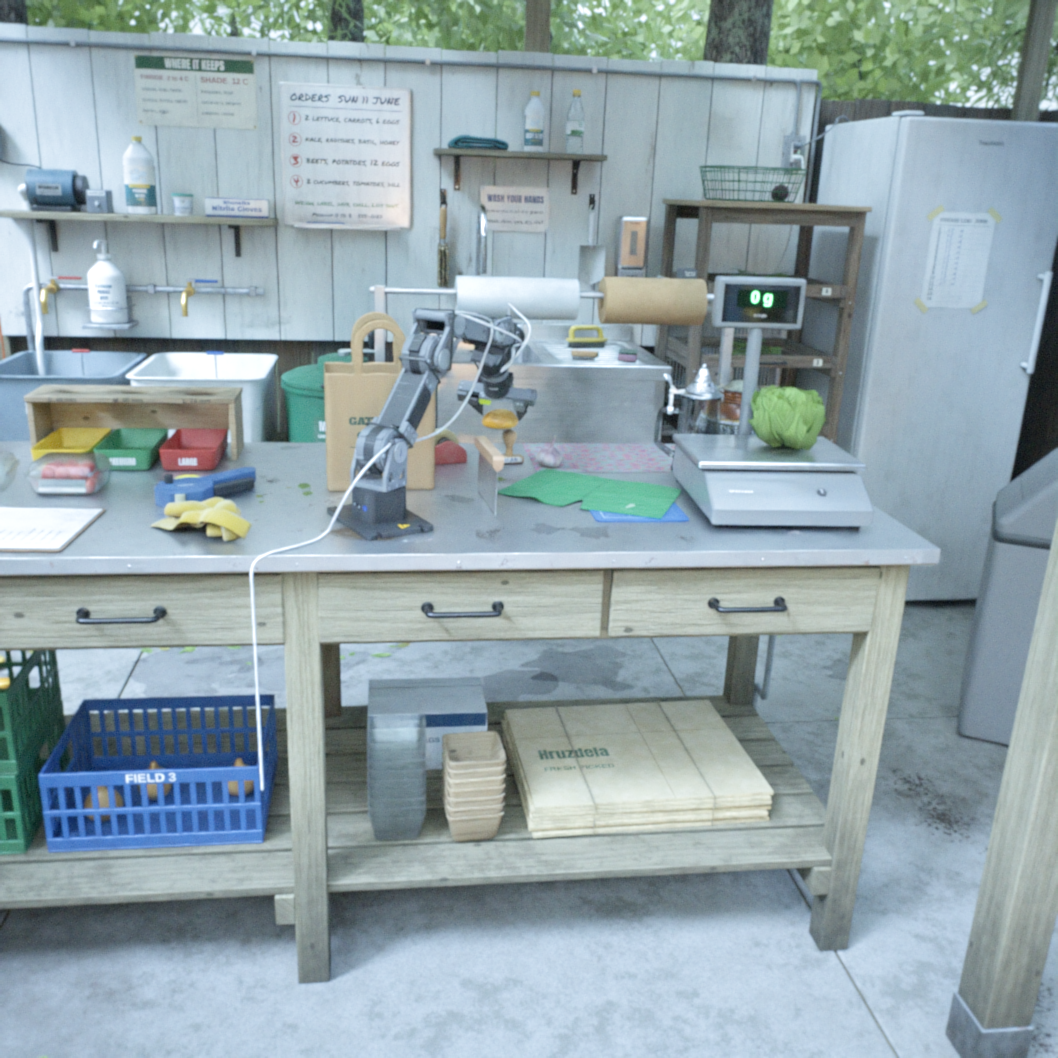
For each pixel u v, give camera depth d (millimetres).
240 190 3688
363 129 3665
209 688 3061
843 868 2016
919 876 2322
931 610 3848
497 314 2259
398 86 3644
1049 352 4010
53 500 1871
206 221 3536
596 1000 1931
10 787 1892
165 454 2068
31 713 1979
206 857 1949
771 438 1981
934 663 3404
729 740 2297
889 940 2117
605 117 3764
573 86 3717
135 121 3575
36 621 1649
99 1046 1789
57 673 2140
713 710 2428
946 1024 1905
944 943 2114
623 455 2338
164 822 1956
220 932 2071
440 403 3401
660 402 3511
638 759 2206
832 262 3809
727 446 2007
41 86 3505
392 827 2061
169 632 1683
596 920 2144
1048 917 1701
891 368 3519
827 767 2756
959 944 2113
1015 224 3413
